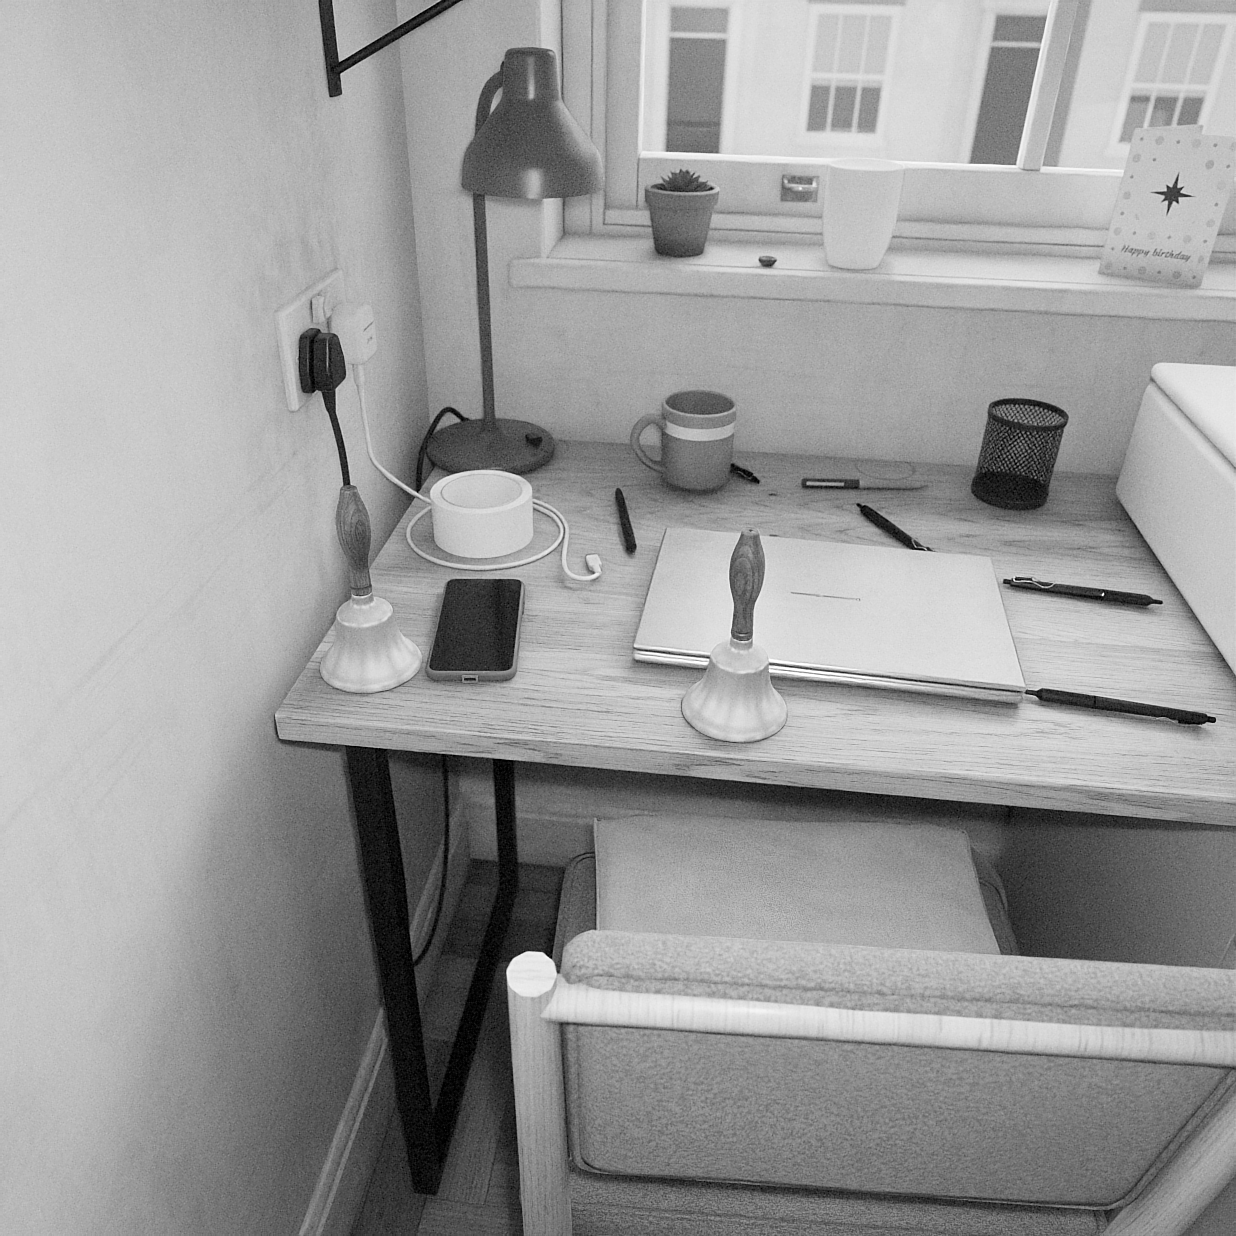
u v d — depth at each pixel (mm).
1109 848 1134
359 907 1182
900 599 930
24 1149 602
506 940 1556
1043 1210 751
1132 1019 485
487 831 1661
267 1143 965
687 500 1140
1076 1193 608
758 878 888
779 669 850
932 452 1256
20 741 570
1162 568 1030
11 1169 591
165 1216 779
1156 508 1034
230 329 771
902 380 1214
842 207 1127
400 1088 1117
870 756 777
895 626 892
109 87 603
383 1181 1247
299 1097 1039
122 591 657
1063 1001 484
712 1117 573
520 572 999
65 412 586
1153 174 1104
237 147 760
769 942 504
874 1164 598
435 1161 1211
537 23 1063
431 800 1466
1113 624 940
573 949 503
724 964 493
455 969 1509
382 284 1095
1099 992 484
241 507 812
